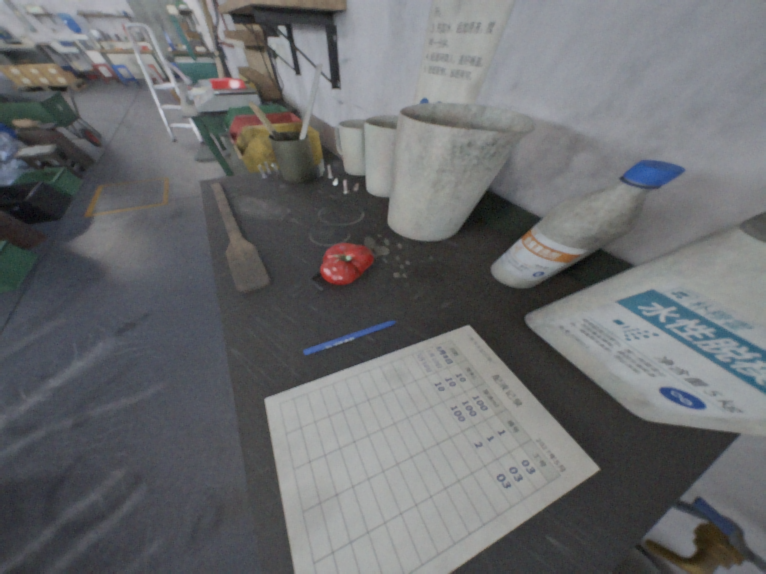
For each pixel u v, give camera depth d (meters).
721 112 0.219
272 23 0.631
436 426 0.237
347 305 0.349
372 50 0.591
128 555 0.630
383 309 0.345
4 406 0.869
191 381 0.946
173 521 0.676
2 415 0.849
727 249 0.148
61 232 1.607
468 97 0.427
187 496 0.713
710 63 0.213
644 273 0.192
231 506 0.700
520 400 0.256
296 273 0.393
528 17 0.306
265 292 0.362
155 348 1.040
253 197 0.570
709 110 0.224
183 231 1.647
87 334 1.080
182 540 0.651
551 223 0.273
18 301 1.202
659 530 0.498
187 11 3.879
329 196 0.582
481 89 0.401
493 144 0.271
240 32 1.285
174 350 1.035
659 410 0.227
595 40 0.266
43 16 5.442
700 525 0.325
